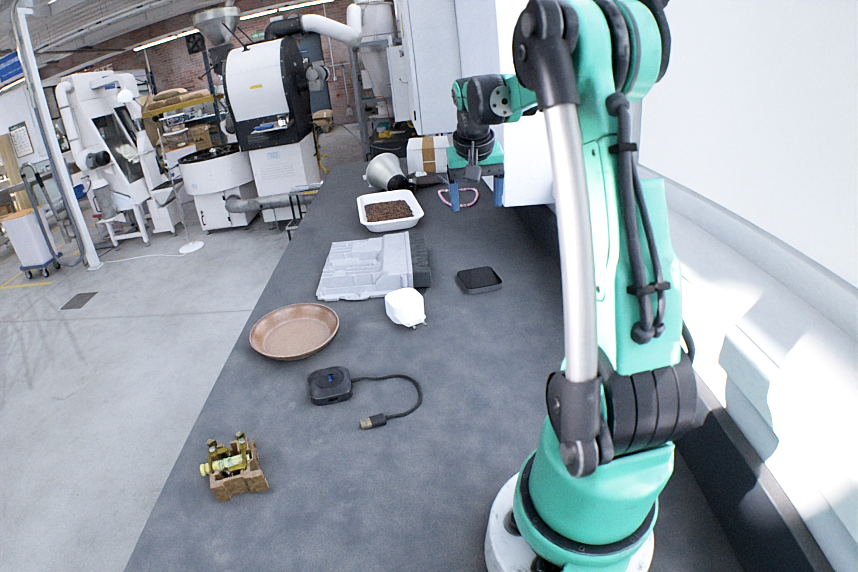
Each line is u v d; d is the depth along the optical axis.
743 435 0.267
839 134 0.236
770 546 0.199
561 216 0.162
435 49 1.621
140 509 1.342
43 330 2.754
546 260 0.775
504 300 0.677
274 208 3.794
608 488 0.196
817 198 0.275
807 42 0.247
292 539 0.360
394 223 1.003
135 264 3.680
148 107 8.260
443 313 0.674
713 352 0.302
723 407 0.301
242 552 0.351
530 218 0.899
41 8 5.909
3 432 1.759
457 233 0.955
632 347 0.182
